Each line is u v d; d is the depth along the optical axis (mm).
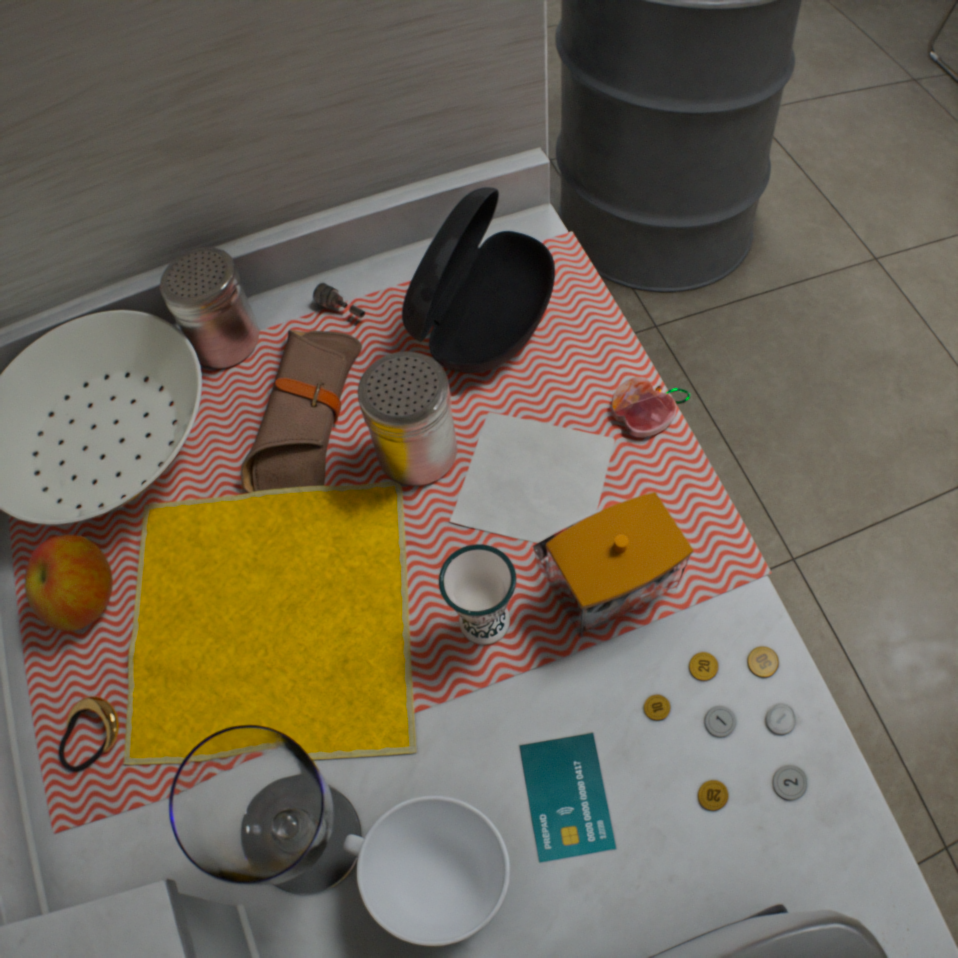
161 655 661
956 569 1621
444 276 790
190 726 637
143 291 781
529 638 667
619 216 1805
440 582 604
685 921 562
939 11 2603
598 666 655
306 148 745
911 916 552
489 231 876
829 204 2113
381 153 781
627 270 1948
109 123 644
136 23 583
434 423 666
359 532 713
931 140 2246
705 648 659
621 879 579
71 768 618
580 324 812
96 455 749
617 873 581
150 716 641
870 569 1630
